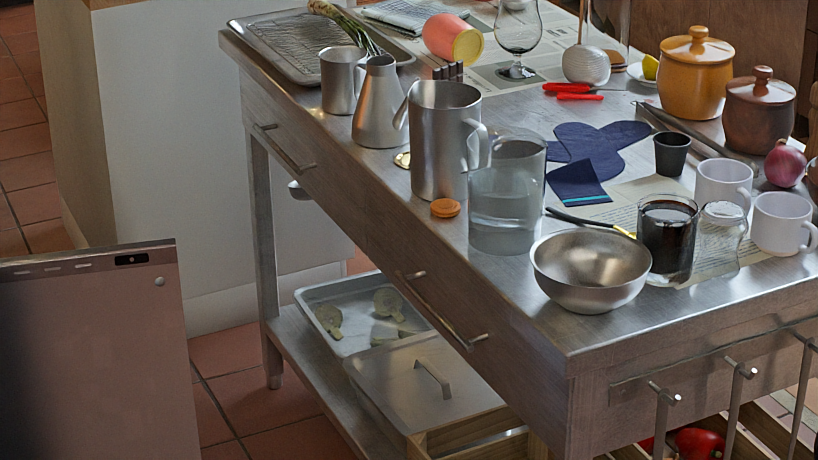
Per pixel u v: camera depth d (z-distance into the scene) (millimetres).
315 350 2861
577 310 1684
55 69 3367
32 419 1958
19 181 4079
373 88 2133
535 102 2325
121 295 1893
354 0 3073
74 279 1864
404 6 2743
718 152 2114
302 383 3097
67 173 3537
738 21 4403
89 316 1898
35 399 1943
